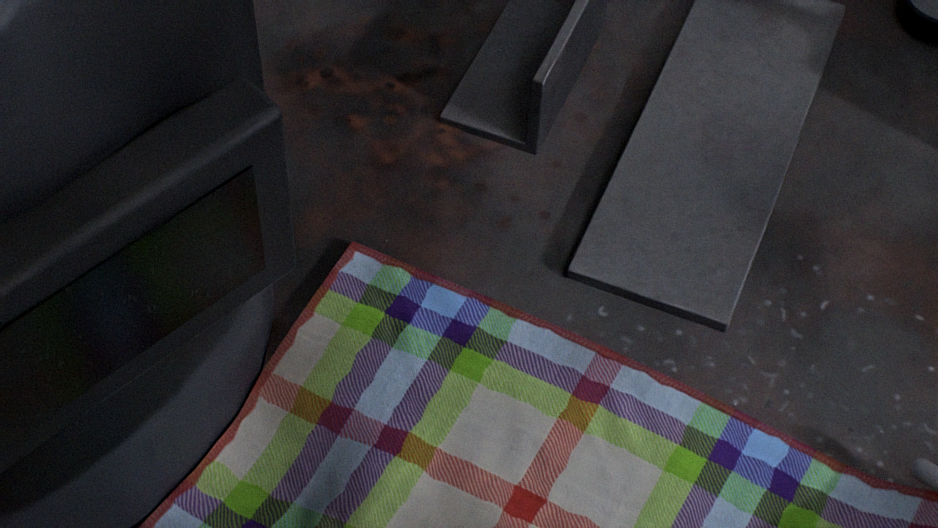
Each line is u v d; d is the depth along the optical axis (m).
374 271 0.527
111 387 0.376
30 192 0.331
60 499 0.426
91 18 0.329
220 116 0.352
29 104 0.323
